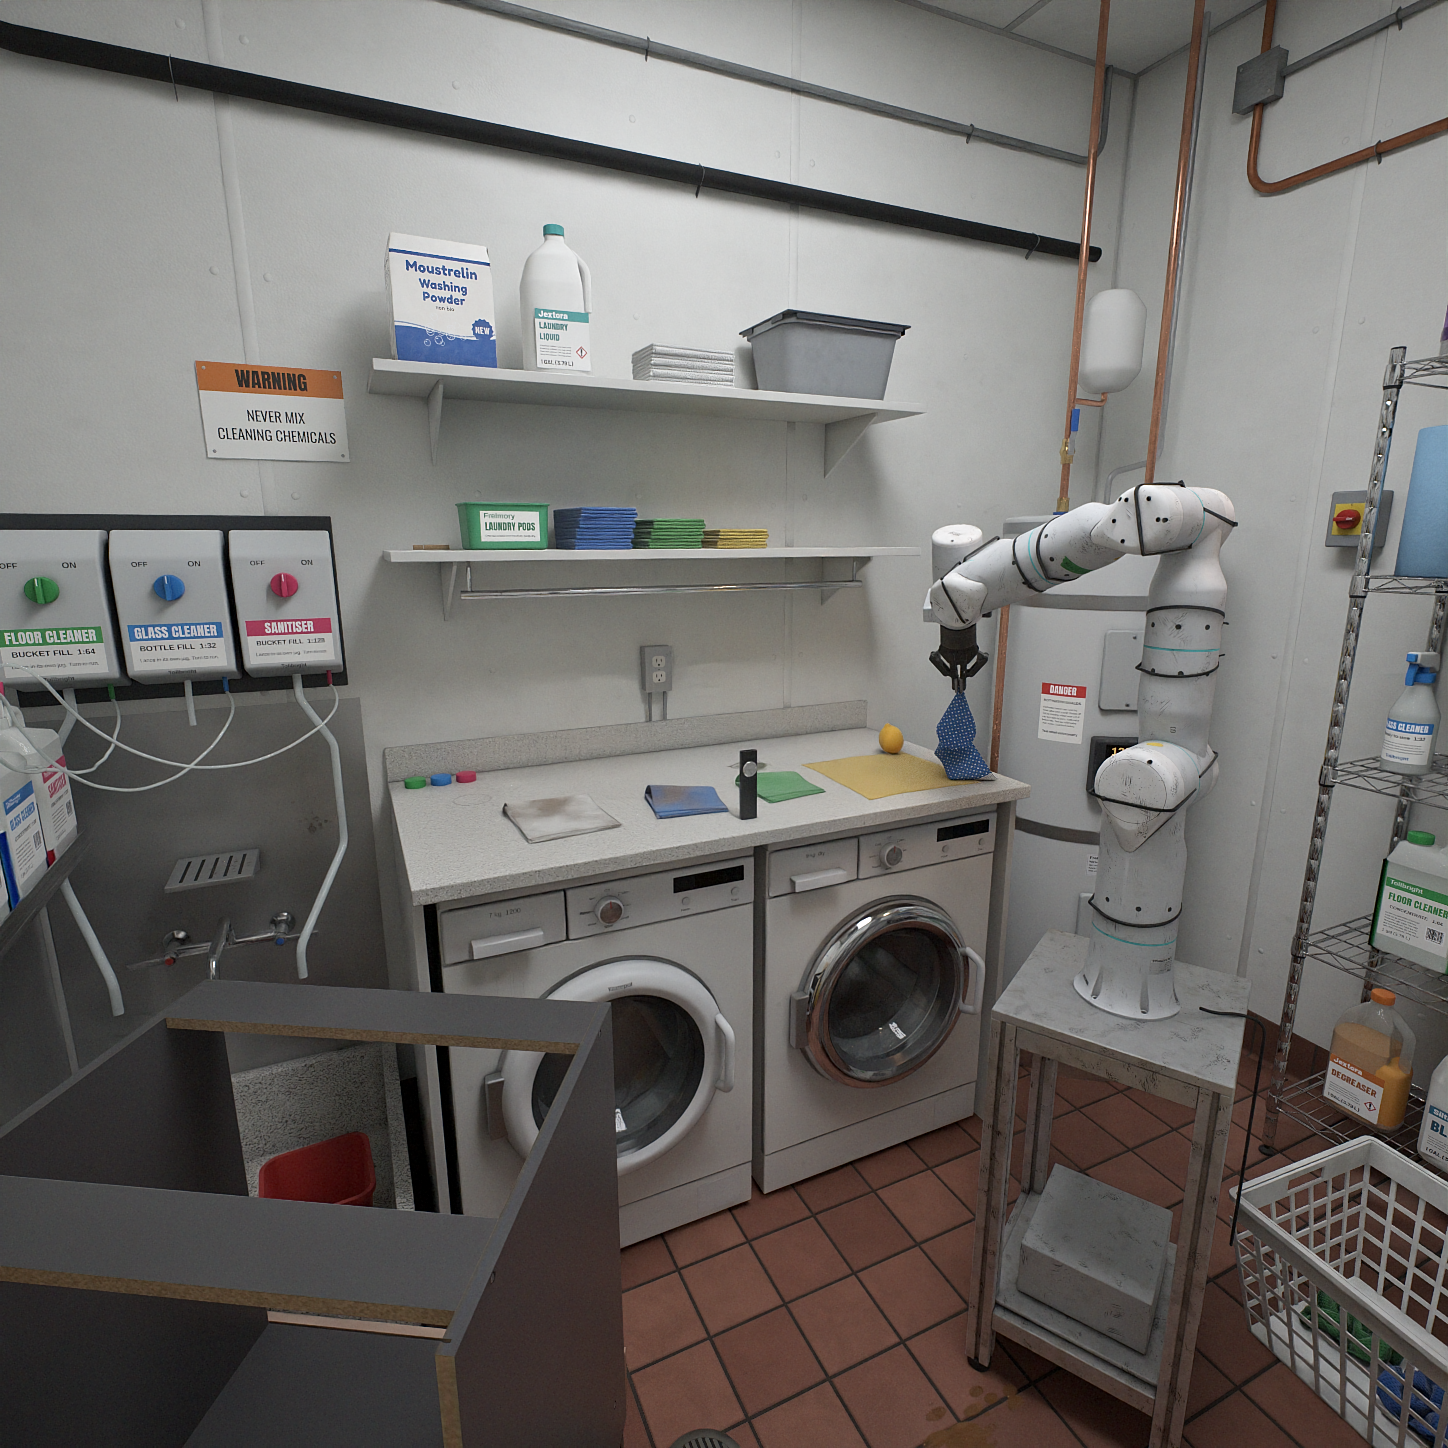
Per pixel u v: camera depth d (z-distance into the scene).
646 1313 1.555
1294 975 1.851
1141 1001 1.280
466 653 1.893
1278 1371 1.445
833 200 2.009
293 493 1.682
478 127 1.656
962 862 1.872
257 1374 1.233
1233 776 2.304
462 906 1.390
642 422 1.962
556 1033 1.051
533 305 1.631
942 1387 1.419
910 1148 1.978
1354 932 2.057
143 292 1.518
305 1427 1.160
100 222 1.473
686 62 1.844
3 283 1.434
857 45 2.005
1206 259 2.235
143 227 1.500
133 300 1.514
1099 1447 1.325
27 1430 0.906
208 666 1.580
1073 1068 2.217
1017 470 2.476
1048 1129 1.622
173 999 1.771
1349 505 1.918
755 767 1.596
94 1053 1.727
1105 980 1.301
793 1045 1.736
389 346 1.705
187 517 1.604
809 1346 1.493
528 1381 0.811
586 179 1.803
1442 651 1.837
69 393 1.501
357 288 1.661
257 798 1.763
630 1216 1.672
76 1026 1.703
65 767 1.450
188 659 1.563
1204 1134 1.149
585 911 1.487
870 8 2.000
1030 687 2.162
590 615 2.001
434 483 1.793
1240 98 2.074
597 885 1.489
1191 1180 1.170
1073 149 2.334
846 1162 1.906
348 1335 1.294
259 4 1.508
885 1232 1.736
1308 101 1.975
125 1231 0.751
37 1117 0.910
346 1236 0.745
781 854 1.647
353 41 1.578
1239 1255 1.494
